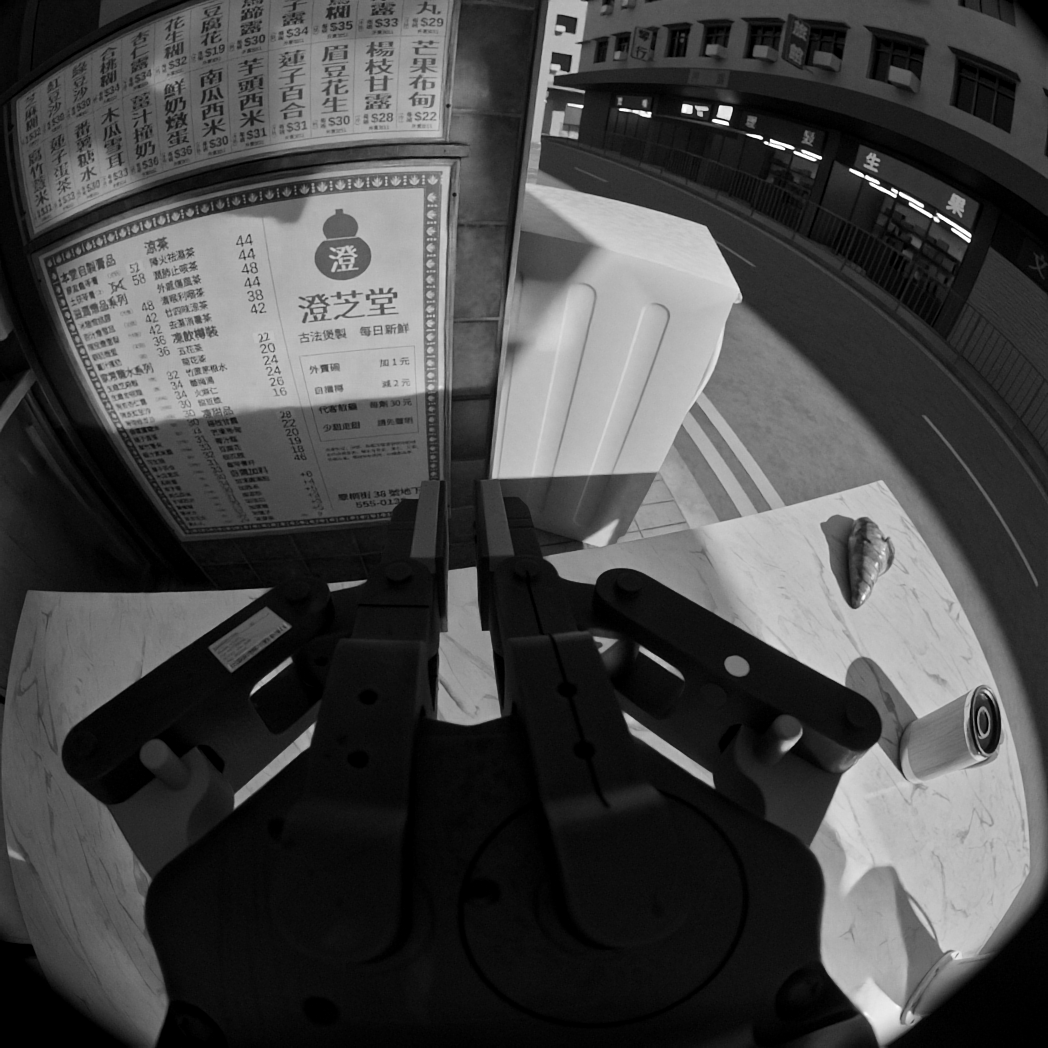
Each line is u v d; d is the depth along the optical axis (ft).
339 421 2.316
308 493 2.680
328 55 0.985
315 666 0.223
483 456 2.834
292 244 1.539
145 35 0.576
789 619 1.233
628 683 0.248
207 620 1.047
